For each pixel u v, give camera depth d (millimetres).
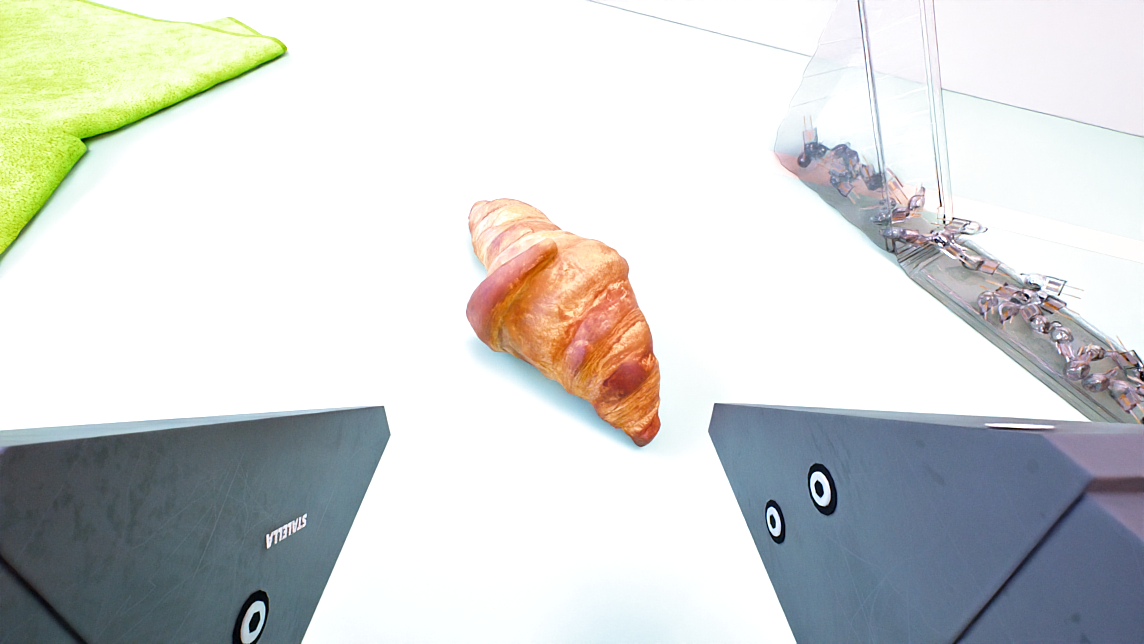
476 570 168
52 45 309
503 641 157
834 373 249
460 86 365
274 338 211
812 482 82
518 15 462
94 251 224
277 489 79
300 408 194
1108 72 477
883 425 65
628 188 319
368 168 290
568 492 190
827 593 78
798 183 356
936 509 56
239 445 69
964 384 258
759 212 326
